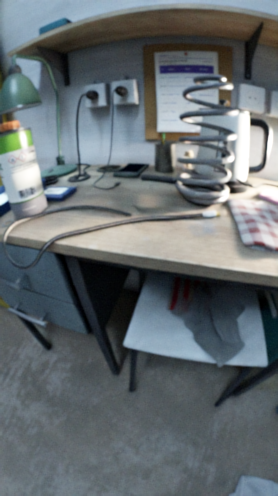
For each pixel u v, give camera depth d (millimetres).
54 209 386
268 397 606
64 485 358
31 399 646
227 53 374
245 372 450
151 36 396
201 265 248
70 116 648
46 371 769
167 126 578
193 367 790
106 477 407
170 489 362
